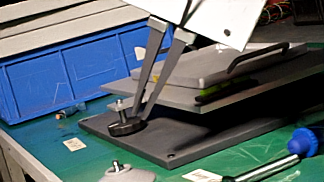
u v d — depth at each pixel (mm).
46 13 1189
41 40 1180
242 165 631
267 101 825
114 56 1268
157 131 815
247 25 524
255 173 566
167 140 757
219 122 779
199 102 704
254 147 680
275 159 624
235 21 526
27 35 1168
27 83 1199
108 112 1029
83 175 741
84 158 819
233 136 704
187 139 738
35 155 907
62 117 1127
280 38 1464
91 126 952
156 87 594
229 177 554
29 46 1171
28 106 1202
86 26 1216
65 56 1226
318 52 825
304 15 1562
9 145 1057
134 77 988
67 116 1137
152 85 900
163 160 680
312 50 852
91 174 736
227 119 784
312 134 593
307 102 767
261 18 1774
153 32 564
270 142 683
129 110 1001
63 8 1201
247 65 795
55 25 1191
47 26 1194
